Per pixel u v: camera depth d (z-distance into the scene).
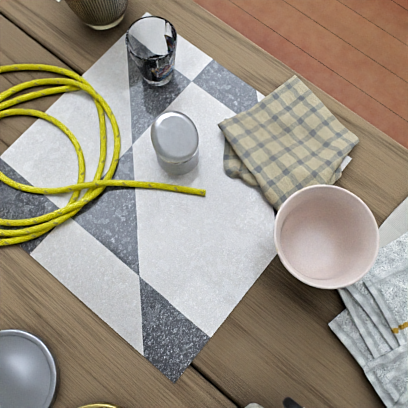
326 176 0.428
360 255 0.359
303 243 0.402
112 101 0.473
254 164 0.435
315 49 1.481
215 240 0.432
